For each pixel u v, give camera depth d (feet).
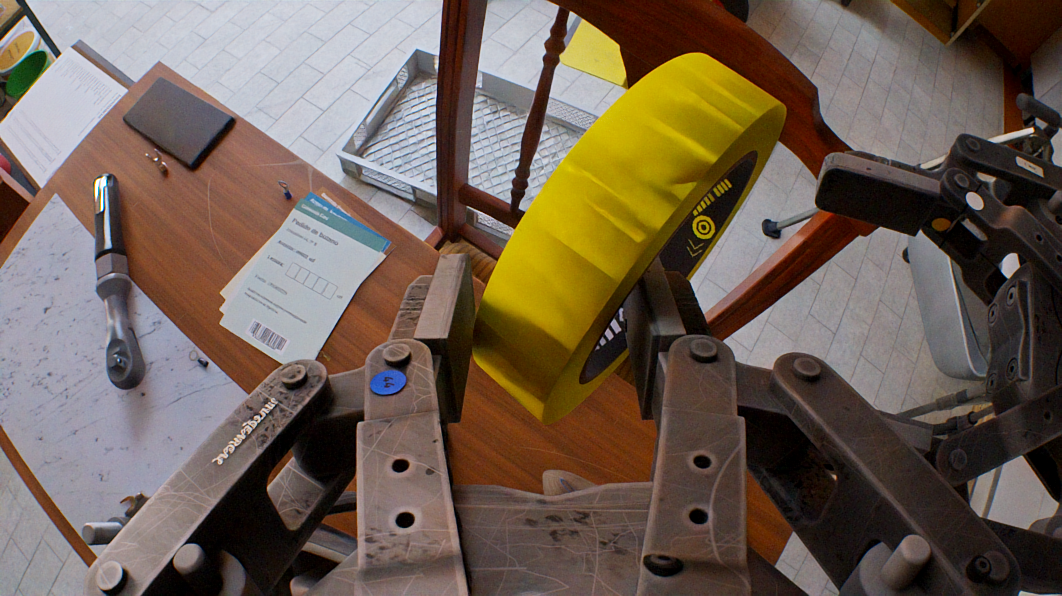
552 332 0.377
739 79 0.396
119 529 1.249
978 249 0.465
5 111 4.283
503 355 0.423
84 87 2.214
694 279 4.539
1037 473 0.363
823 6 6.042
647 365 0.358
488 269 2.752
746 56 1.314
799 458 0.315
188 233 1.630
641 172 0.340
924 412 3.105
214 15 4.893
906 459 0.239
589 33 5.229
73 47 2.293
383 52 4.900
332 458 0.320
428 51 4.590
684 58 0.385
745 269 4.630
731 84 0.378
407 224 4.389
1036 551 0.294
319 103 4.652
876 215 0.504
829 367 0.302
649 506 0.226
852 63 5.742
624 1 1.395
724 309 2.018
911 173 0.455
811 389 0.287
